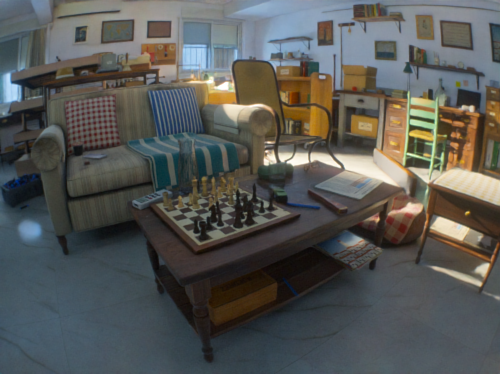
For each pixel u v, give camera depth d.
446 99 2.658
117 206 1.443
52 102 1.675
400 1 2.973
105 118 1.802
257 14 4.971
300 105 2.420
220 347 0.878
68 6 3.150
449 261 1.260
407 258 1.346
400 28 3.131
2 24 2.711
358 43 3.782
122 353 0.795
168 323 0.975
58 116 1.713
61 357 0.696
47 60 3.534
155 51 4.629
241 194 1.064
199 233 0.788
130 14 4.139
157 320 0.984
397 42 3.249
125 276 1.231
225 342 0.902
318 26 4.275
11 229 1.506
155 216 0.909
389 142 3.102
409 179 2.161
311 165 1.413
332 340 0.892
